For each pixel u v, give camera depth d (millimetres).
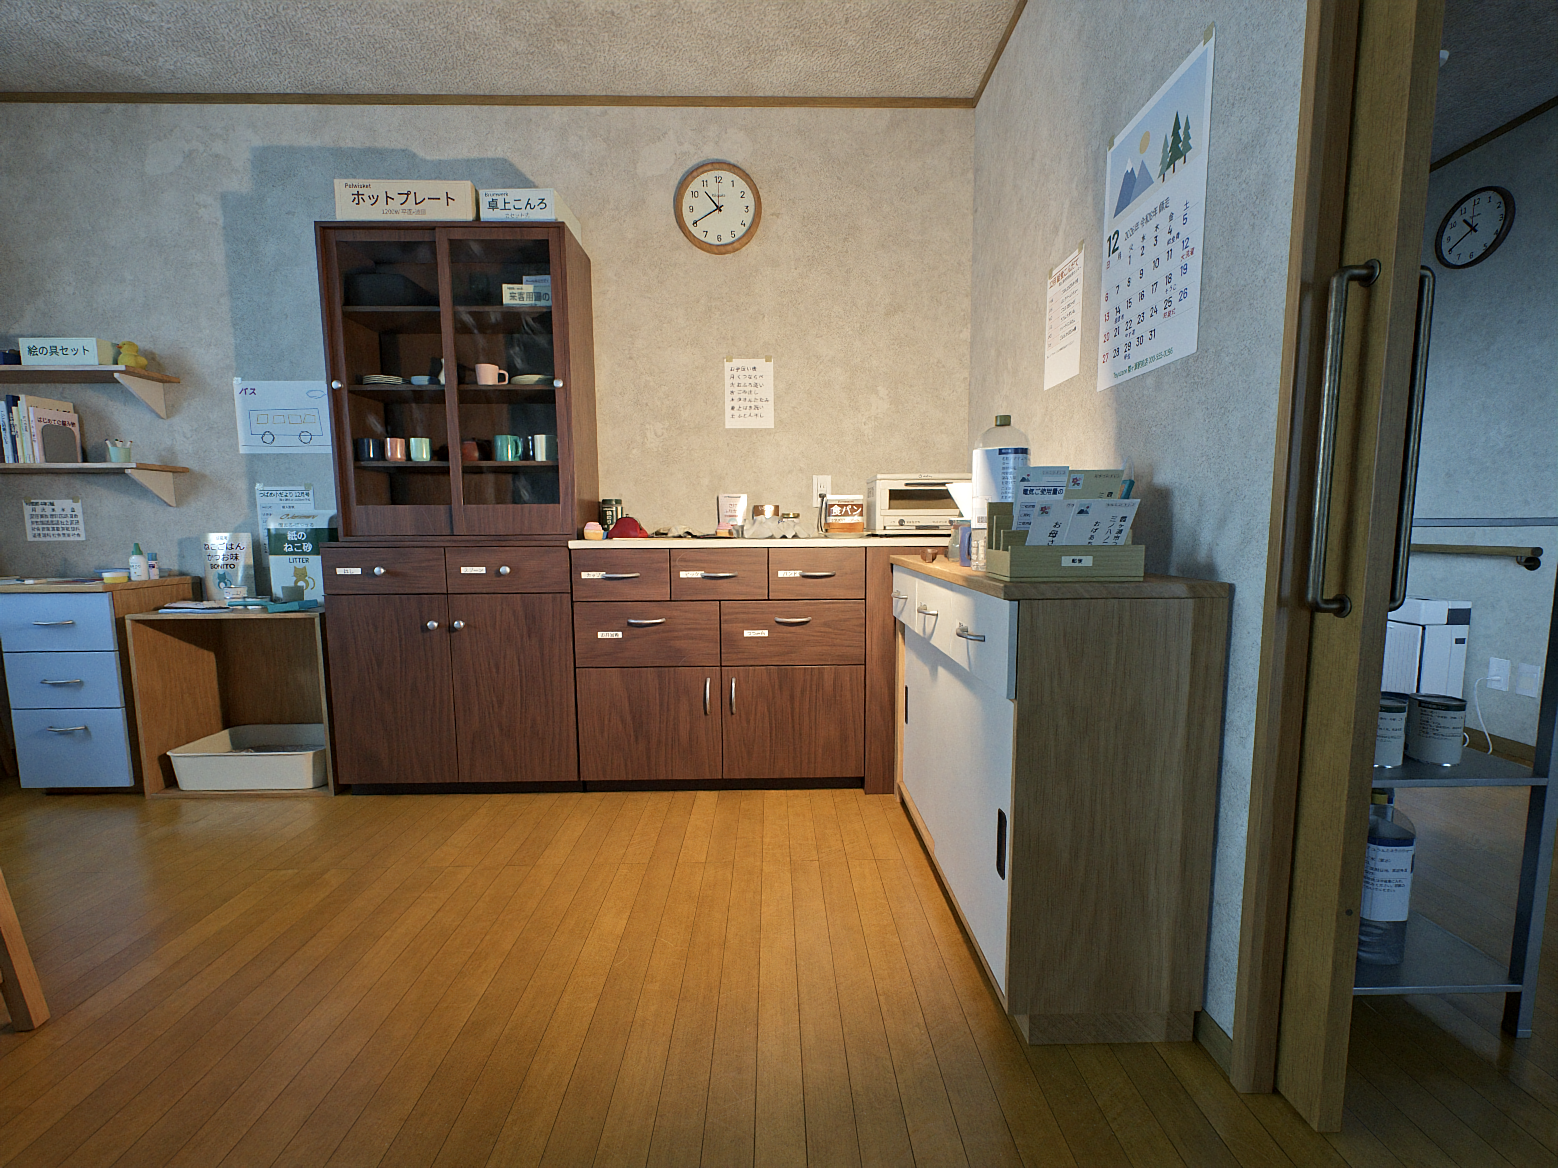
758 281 2461
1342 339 886
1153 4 1295
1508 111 2499
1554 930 1481
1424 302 884
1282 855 1020
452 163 2395
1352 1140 982
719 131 2402
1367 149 888
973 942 1346
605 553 2142
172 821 2077
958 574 1324
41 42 2096
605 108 2386
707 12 1991
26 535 2506
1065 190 1685
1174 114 1228
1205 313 1148
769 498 2548
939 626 1525
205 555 2428
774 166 2419
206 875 1753
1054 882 1129
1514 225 2558
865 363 2501
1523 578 2538
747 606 2170
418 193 2126
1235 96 1070
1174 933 1144
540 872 1757
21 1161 963
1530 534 2513
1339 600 928
